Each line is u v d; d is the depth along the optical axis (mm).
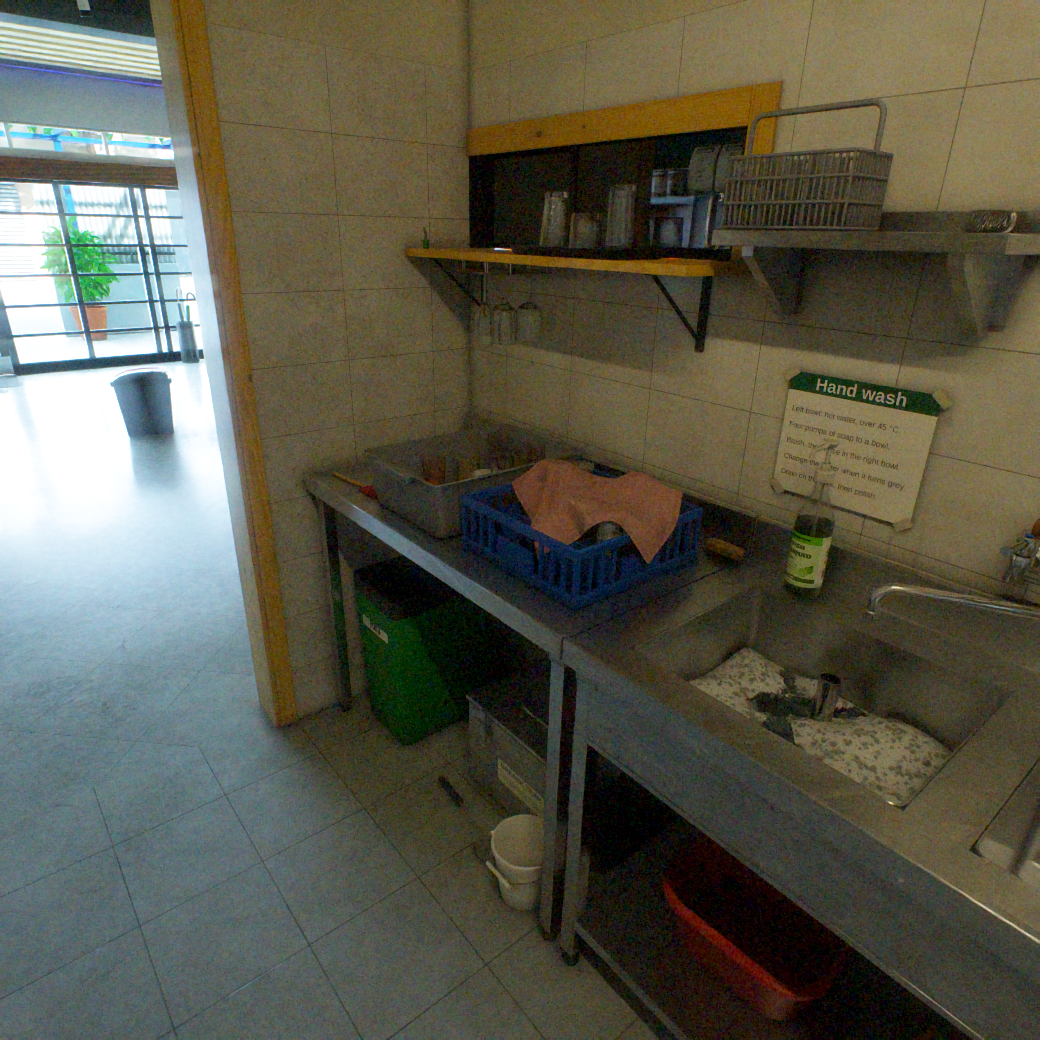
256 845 1894
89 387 7083
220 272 1778
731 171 1292
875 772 1184
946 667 1227
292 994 1529
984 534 1260
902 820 901
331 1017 1486
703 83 1476
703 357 1637
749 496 1629
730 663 1482
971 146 1139
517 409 2230
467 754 2240
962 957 830
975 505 1260
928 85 1165
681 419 1730
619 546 1407
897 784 1164
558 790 1464
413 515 1746
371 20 1825
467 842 1918
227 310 1818
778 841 1010
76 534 3751
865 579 1424
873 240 1094
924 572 1344
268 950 1621
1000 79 1090
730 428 1625
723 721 1077
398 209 2035
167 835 1919
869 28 1213
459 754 2240
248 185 1762
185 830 1936
